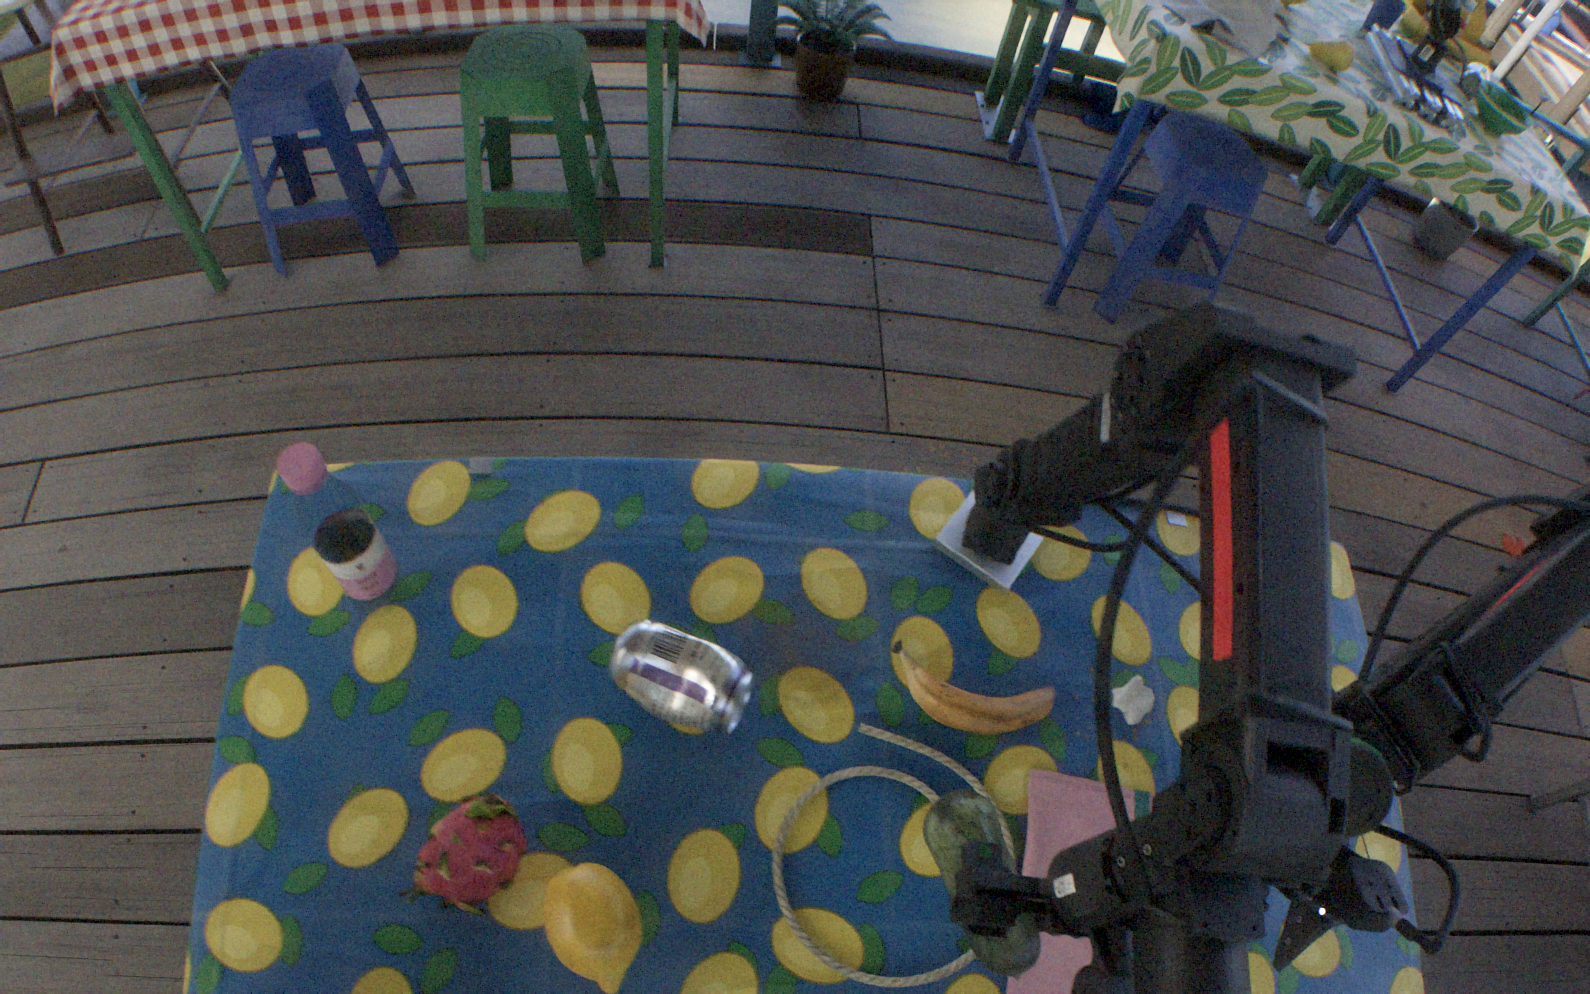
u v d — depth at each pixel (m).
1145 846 0.428
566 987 0.672
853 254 1.784
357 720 0.696
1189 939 0.397
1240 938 0.385
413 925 0.668
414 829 0.683
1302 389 0.332
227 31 0.991
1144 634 0.787
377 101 1.787
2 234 1.620
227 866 0.661
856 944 0.701
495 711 0.709
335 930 0.661
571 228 1.722
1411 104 1.132
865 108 1.915
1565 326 1.954
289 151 1.517
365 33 1.063
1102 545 0.633
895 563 0.773
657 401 1.636
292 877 0.666
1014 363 1.753
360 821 0.680
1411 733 0.498
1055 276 1.717
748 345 1.686
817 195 1.813
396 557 0.729
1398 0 1.136
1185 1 1.106
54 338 1.557
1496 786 1.679
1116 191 1.693
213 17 0.960
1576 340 1.927
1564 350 2.126
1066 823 0.733
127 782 1.383
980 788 0.728
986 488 0.680
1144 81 1.170
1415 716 0.490
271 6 0.971
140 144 1.187
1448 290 2.077
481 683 0.713
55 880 1.334
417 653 0.713
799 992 0.689
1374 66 1.170
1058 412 1.735
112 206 1.656
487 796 0.591
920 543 0.780
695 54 1.915
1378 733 0.491
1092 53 1.882
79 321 1.571
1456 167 1.181
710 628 0.743
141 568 1.464
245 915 0.656
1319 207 2.062
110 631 1.432
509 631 0.725
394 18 1.044
